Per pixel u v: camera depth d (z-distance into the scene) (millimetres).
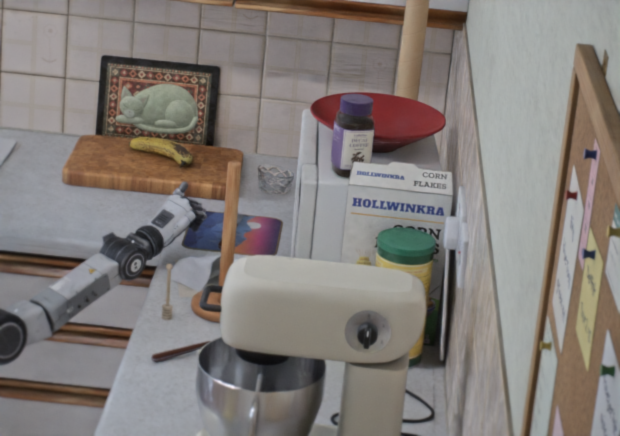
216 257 3231
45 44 3934
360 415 2506
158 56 3928
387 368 2488
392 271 2526
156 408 2767
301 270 2499
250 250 3429
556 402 1462
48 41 3931
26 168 3763
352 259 3043
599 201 1330
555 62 1825
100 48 3930
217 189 3675
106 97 3945
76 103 3974
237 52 3915
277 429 2480
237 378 2649
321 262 2534
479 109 2908
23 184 3669
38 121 3993
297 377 2639
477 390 2300
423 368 2995
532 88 2042
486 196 2568
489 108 2686
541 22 2015
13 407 3541
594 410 1248
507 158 2281
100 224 3493
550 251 1575
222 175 3736
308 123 3440
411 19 3448
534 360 1610
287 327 2459
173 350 2938
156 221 3306
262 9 3558
